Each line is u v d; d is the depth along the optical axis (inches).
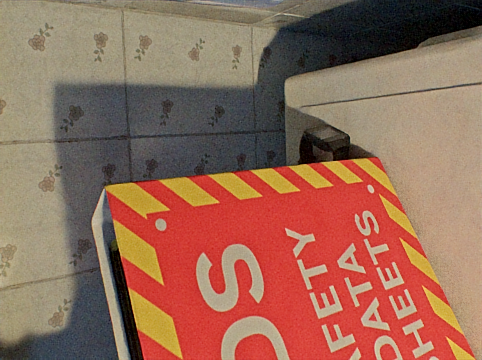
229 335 12.05
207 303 12.18
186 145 26.45
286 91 24.26
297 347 12.89
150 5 23.70
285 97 24.42
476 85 15.59
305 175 16.48
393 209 18.02
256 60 29.24
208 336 11.75
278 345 12.62
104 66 23.49
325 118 21.81
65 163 22.52
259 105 29.51
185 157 26.44
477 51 15.57
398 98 18.27
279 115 30.53
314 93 22.47
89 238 23.33
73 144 22.71
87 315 23.42
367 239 16.45
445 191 16.83
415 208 17.96
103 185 23.67
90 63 23.07
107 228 14.04
